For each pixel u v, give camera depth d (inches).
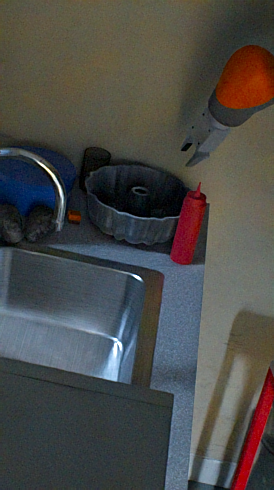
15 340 112.04
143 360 101.58
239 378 137.77
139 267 113.49
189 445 93.73
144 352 102.55
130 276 112.49
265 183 125.83
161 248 117.45
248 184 126.05
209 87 121.29
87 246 115.10
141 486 35.26
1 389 37.69
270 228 128.29
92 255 113.94
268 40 118.44
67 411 37.43
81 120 124.16
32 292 113.99
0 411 36.81
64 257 112.51
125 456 36.21
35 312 114.86
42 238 114.09
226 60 119.78
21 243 113.01
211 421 140.98
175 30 118.75
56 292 113.81
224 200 127.16
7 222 111.47
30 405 37.32
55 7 118.64
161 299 109.94
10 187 116.46
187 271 114.87
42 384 38.29
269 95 109.50
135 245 116.97
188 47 119.47
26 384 38.13
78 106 123.45
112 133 124.57
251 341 135.26
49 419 36.94
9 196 116.91
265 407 111.79
